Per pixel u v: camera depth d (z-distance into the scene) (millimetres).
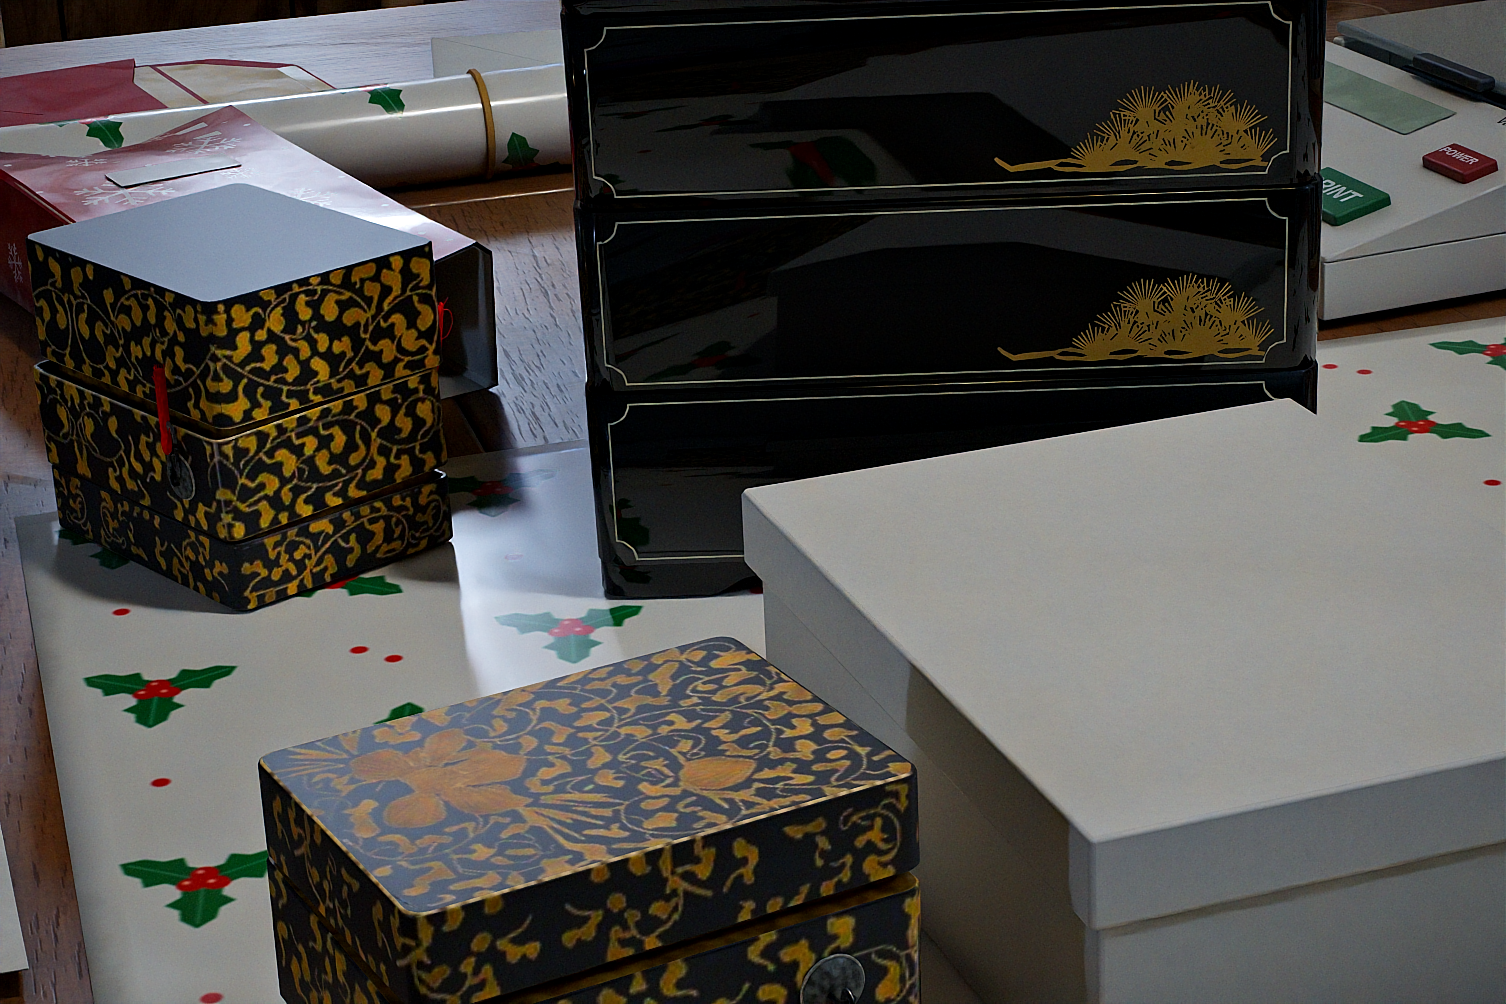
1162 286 839
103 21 3111
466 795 572
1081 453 774
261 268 873
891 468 770
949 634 678
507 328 1101
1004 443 856
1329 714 634
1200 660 660
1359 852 611
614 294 842
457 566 903
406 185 1266
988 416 853
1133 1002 609
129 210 936
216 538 875
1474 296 1087
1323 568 702
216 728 811
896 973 584
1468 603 681
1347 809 606
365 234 899
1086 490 751
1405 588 690
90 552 925
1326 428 782
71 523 938
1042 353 846
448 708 607
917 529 733
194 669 845
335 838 559
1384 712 633
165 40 1538
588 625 860
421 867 547
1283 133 824
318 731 806
